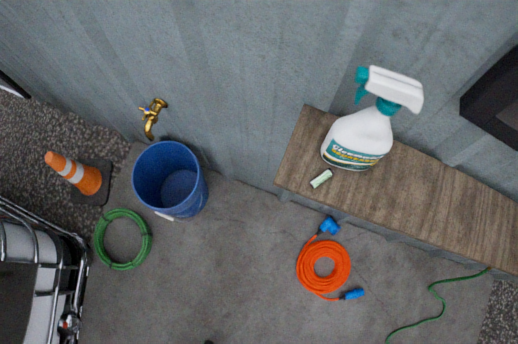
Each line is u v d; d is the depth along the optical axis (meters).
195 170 1.605
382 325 1.407
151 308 1.436
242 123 0.903
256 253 1.523
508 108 0.368
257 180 1.486
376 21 0.358
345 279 1.455
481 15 0.266
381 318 1.419
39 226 1.163
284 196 1.442
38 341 1.012
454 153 0.535
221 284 1.479
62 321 1.238
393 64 0.440
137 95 0.987
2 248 0.777
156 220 1.564
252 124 0.892
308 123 0.602
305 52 0.508
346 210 0.557
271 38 0.502
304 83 0.600
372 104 0.568
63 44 0.799
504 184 0.563
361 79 0.333
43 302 1.054
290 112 0.737
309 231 1.553
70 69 0.952
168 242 1.534
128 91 0.943
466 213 0.550
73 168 1.344
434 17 0.311
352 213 0.558
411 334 1.382
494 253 0.523
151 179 1.464
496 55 0.302
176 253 1.519
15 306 0.834
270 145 0.989
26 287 0.896
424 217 0.550
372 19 0.350
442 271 1.477
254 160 1.208
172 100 0.947
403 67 0.434
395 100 0.347
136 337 1.385
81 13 0.563
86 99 1.302
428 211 0.553
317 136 0.594
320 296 1.451
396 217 0.551
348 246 1.530
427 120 0.524
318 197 0.562
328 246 1.500
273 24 0.464
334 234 1.502
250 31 0.508
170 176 1.618
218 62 0.644
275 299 1.459
